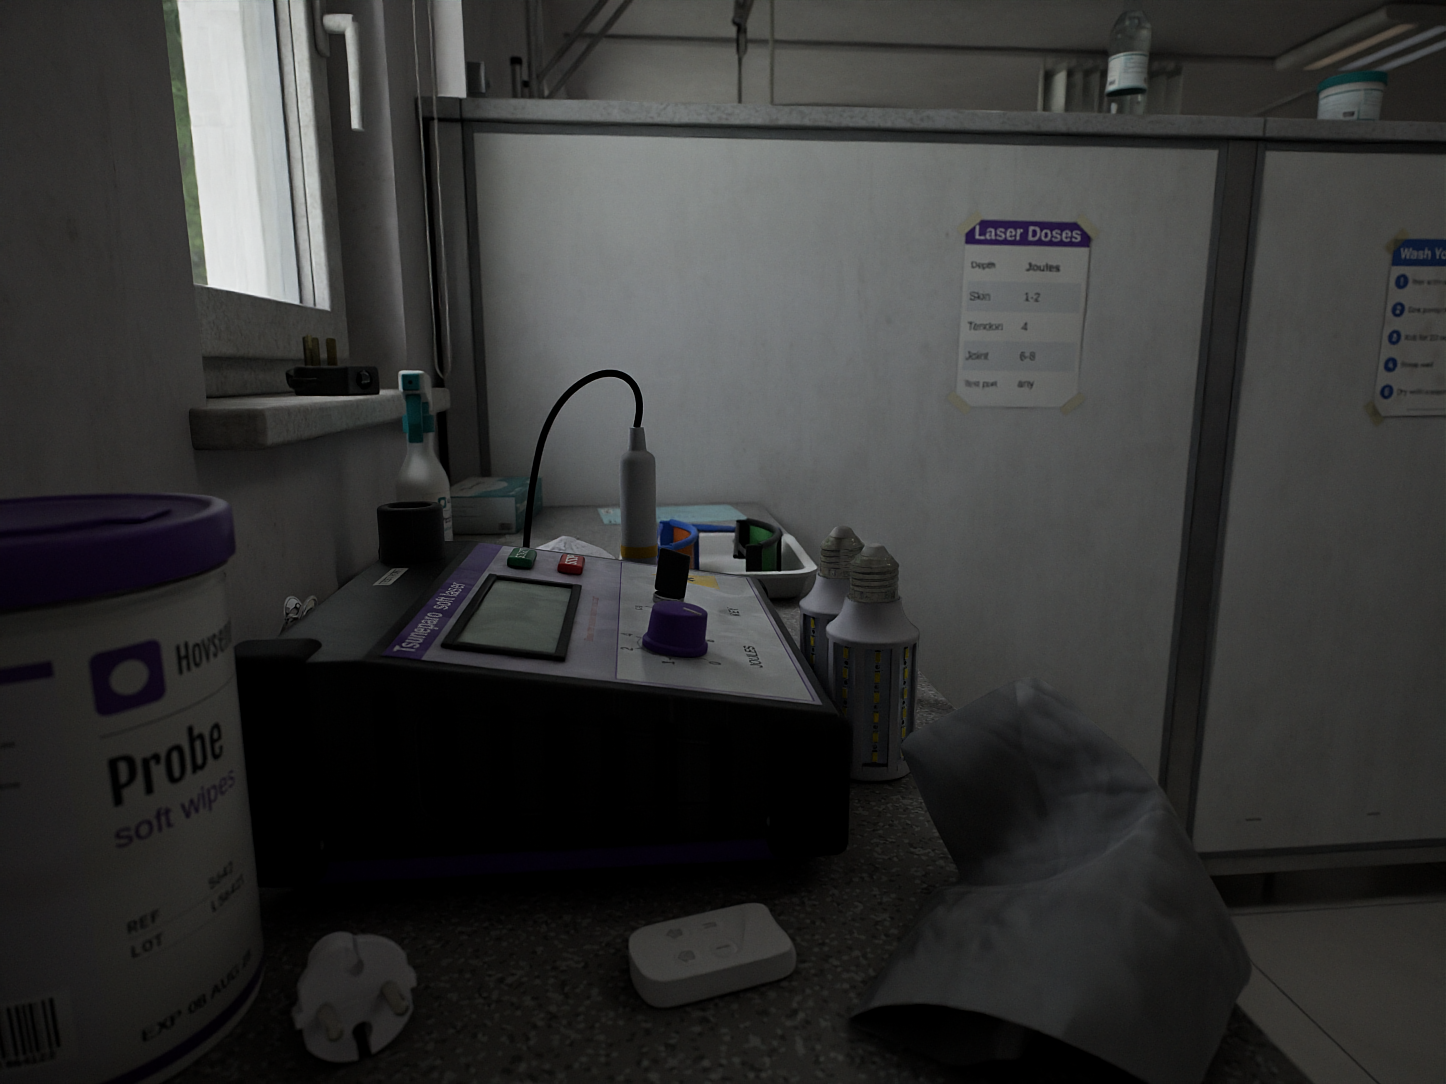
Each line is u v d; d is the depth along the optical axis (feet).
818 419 4.794
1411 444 5.164
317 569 2.827
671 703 1.178
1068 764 1.171
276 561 2.505
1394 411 5.107
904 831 1.380
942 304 4.743
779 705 1.202
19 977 0.803
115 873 0.834
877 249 4.656
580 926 1.147
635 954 1.031
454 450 4.623
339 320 3.730
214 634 0.922
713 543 3.314
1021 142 4.618
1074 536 5.065
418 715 1.147
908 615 5.056
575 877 1.258
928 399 4.833
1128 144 4.673
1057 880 1.033
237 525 2.264
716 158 4.492
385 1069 0.914
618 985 1.037
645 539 2.026
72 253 1.615
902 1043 0.942
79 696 0.794
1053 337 4.831
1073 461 4.981
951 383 4.829
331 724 1.138
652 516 2.030
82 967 0.826
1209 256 4.829
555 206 4.460
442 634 1.273
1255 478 5.108
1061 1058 0.925
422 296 4.345
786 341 4.699
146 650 0.835
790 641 1.522
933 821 1.283
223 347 2.661
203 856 0.910
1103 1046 0.834
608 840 1.194
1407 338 5.029
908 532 4.964
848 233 4.626
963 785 1.252
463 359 4.542
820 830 1.216
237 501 2.267
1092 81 13.419
